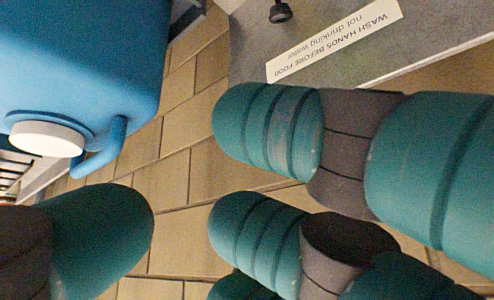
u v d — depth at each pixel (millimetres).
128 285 875
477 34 240
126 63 409
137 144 1136
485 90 381
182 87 1010
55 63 335
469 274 339
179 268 726
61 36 341
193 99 927
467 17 250
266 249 70
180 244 752
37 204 66
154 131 1061
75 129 433
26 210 60
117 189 78
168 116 1016
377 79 295
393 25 299
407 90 455
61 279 55
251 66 451
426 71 443
